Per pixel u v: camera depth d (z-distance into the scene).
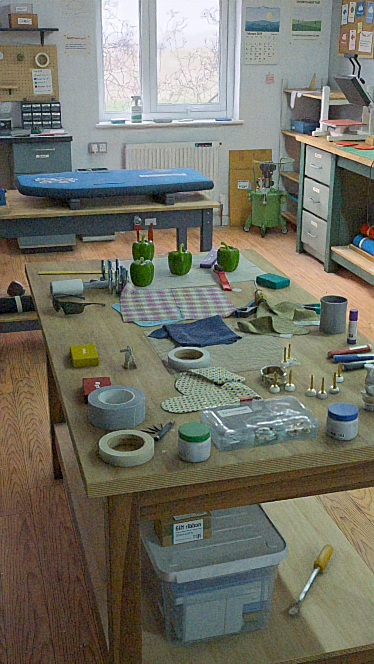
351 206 5.878
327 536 2.493
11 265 6.090
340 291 5.540
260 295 2.611
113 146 6.835
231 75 7.038
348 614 2.169
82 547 2.473
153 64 6.846
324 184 5.923
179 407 1.925
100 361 2.191
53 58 6.450
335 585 2.279
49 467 3.353
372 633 2.103
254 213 6.929
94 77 6.608
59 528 2.953
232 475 1.700
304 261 6.224
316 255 6.172
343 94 6.491
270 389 2.014
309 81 7.080
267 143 7.173
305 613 2.171
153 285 2.816
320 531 2.518
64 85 6.569
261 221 6.902
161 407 1.933
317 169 5.970
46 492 3.177
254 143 7.142
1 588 2.644
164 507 1.769
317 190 6.001
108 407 1.817
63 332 2.393
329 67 7.057
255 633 2.100
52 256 6.326
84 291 2.753
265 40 6.856
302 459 1.732
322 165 5.879
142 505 1.753
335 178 5.693
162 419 1.875
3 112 6.481
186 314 2.527
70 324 2.456
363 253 5.610
